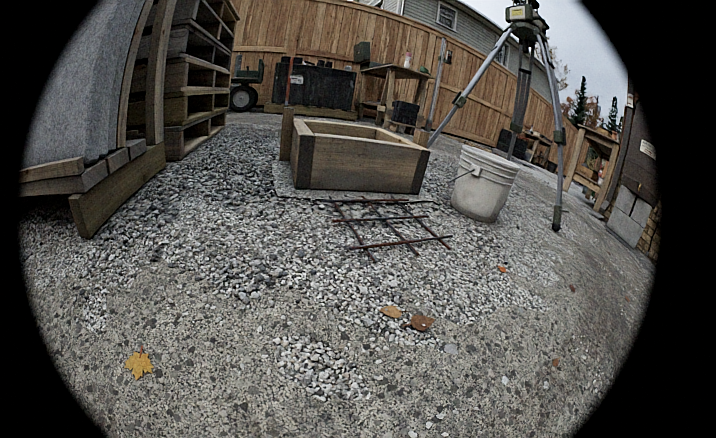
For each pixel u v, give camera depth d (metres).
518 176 1.643
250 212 0.469
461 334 0.257
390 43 3.171
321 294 0.302
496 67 3.659
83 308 0.158
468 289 0.342
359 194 0.625
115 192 0.360
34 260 0.149
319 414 0.159
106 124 0.287
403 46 3.230
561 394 0.139
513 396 0.163
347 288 0.320
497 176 0.528
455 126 4.215
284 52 2.925
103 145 0.291
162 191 0.491
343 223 0.484
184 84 0.593
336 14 2.762
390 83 2.383
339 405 0.171
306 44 2.945
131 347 0.156
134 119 0.579
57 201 0.324
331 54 3.098
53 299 0.132
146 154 0.493
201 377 0.164
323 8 2.669
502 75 3.790
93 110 0.228
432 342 0.248
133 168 0.432
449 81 3.701
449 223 0.557
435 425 0.149
